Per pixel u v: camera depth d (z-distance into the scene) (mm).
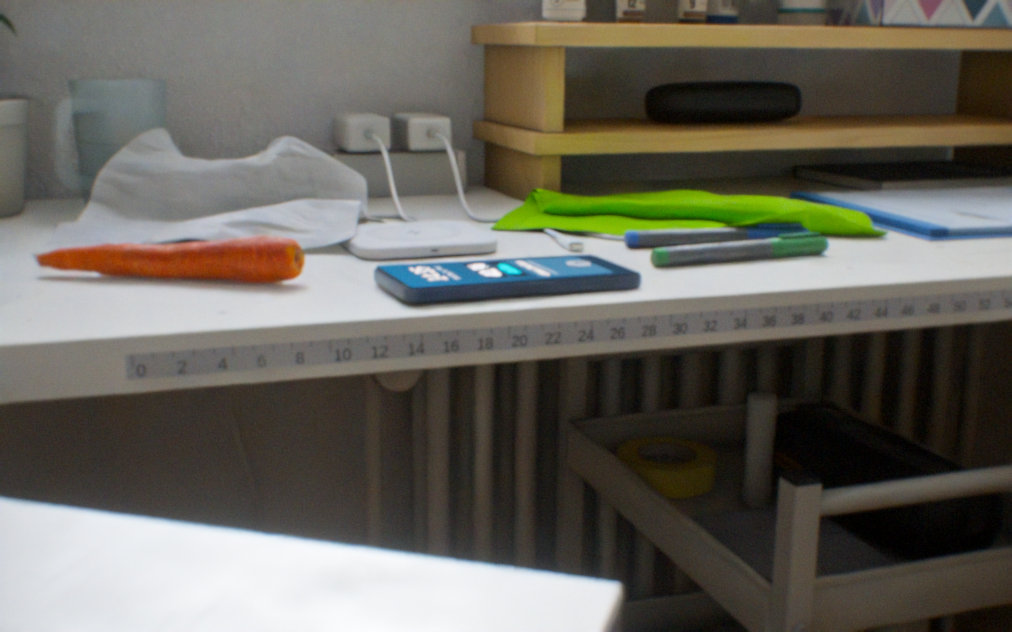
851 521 930
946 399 1293
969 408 1309
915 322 725
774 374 1211
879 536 901
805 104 1282
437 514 1120
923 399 1426
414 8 1118
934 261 783
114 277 705
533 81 1002
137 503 1136
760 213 888
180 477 1144
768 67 1257
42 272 718
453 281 649
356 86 1116
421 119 1051
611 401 1154
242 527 1176
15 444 1086
